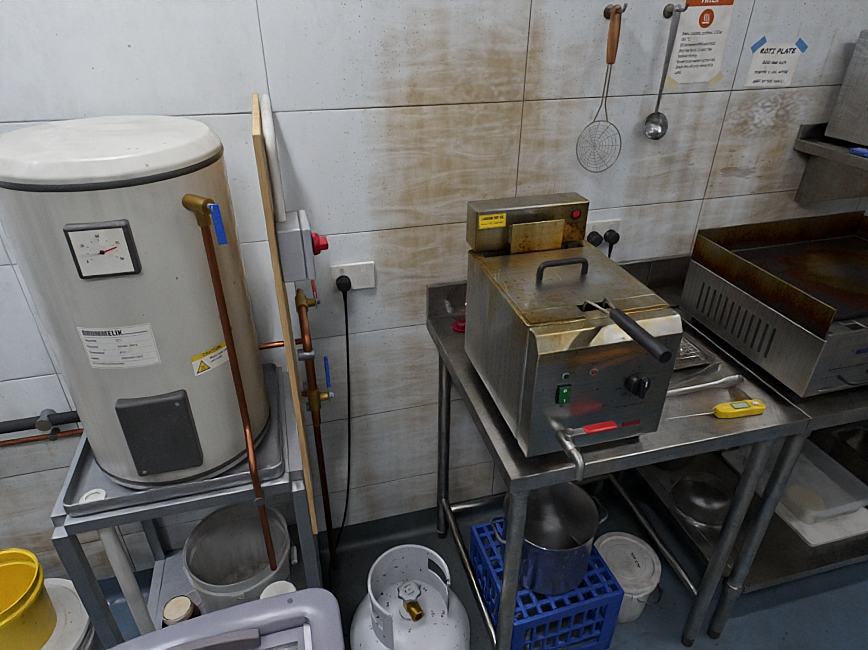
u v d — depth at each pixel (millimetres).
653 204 1653
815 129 1654
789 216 1811
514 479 1094
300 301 1256
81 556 1184
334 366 1636
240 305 1144
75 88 1148
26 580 1416
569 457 1143
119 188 877
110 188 871
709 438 1194
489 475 2039
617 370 1046
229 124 1253
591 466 1135
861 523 1796
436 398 1797
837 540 1754
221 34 1168
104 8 1098
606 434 1126
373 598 1339
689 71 1477
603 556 1775
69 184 852
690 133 1570
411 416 1805
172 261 970
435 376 1752
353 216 1430
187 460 1131
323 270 1481
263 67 1216
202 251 1009
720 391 1332
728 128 1593
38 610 1329
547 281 1146
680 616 1803
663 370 1078
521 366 1056
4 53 1093
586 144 1503
